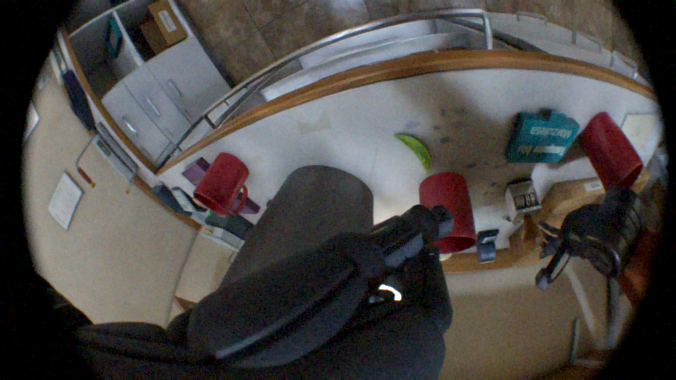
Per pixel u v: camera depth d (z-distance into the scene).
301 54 0.212
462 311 0.402
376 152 0.237
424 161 0.217
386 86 0.162
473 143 0.187
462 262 0.493
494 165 0.203
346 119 0.204
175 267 0.954
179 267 0.989
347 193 0.257
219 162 0.287
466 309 0.400
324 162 0.274
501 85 0.122
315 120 0.213
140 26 0.385
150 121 0.547
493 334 0.298
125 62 0.387
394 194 0.306
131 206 0.701
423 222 0.054
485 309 0.368
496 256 0.446
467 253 0.504
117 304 0.350
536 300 0.281
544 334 0.183
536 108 0.120
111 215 0.527
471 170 0.222
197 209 0.720
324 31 0.785
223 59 0.951
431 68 0.135
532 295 0.301
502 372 0.185
